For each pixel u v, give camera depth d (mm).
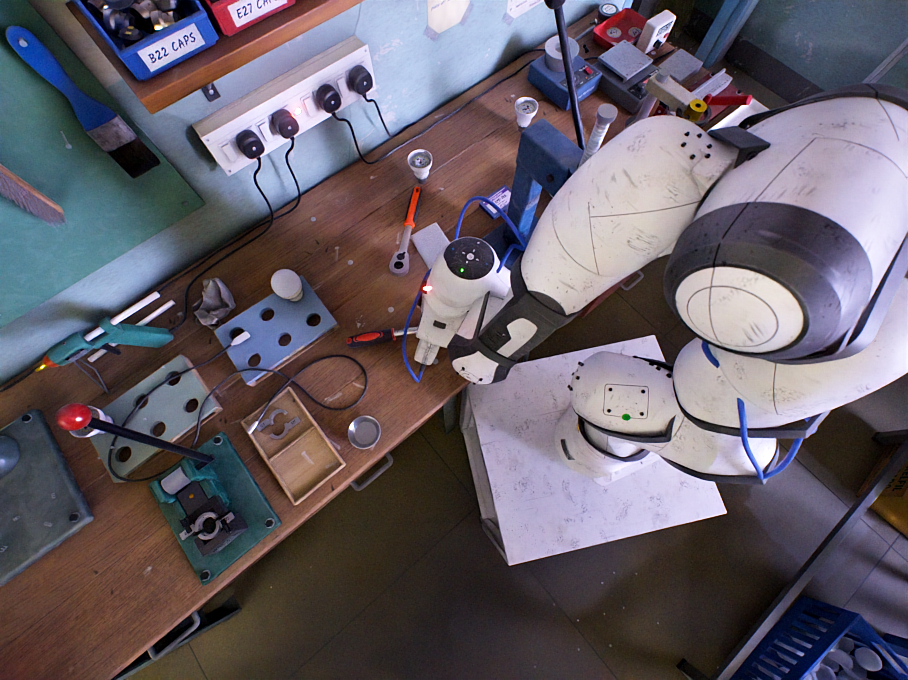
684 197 295
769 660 1314
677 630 1389
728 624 1394
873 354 272
